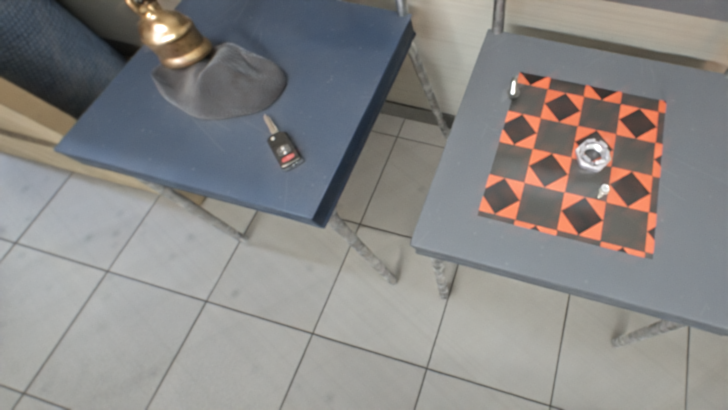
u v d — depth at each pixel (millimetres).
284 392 843
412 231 999
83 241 994
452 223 493
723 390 838
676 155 533
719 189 510
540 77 592
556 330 893
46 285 947
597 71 598
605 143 541
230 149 543
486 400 833
